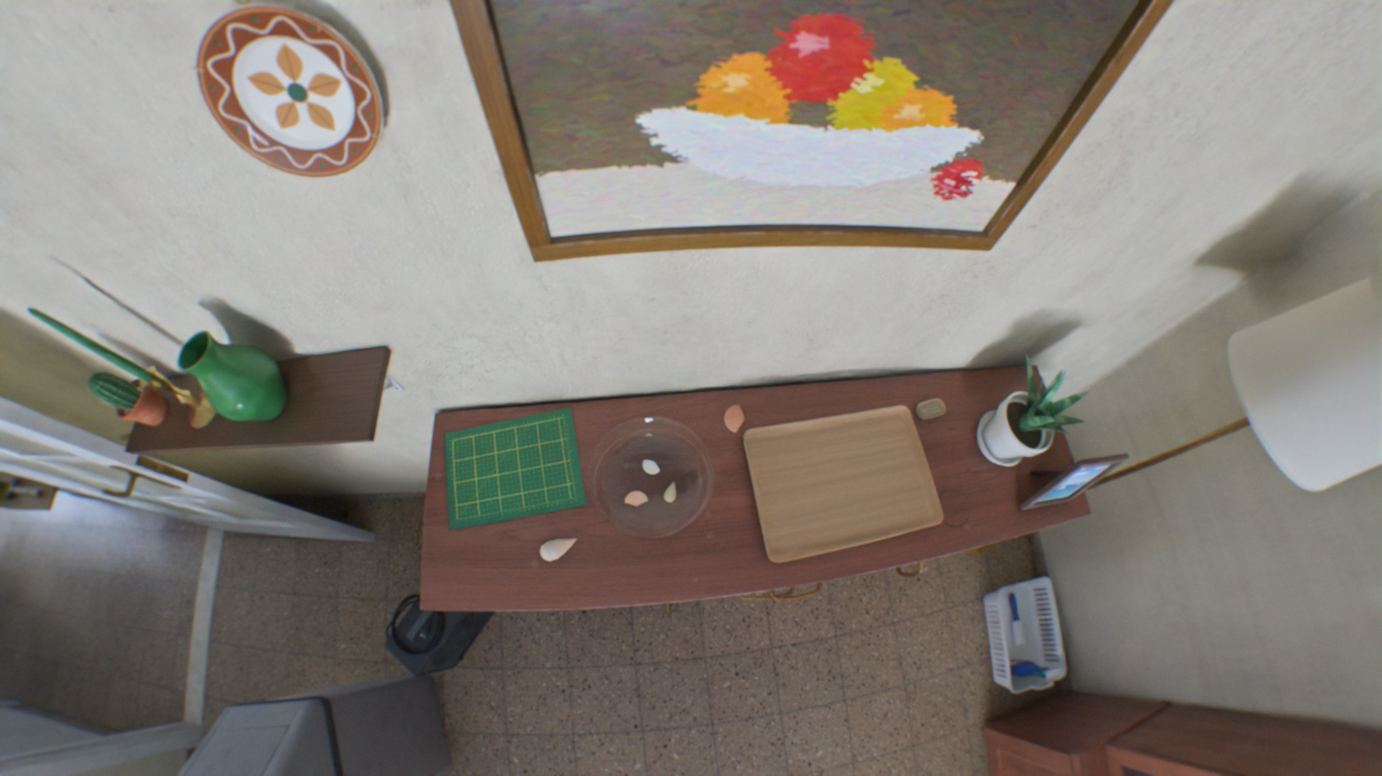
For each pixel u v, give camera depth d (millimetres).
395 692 1114
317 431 632
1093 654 1248
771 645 1492
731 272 663
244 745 643
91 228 337
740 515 885
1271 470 699
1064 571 1450
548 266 605
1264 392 506
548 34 319
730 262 642
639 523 871
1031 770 997
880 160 480
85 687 1074
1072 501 904
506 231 533
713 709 1385
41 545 1315
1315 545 577
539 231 517
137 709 1093
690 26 329
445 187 454
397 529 1608
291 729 702
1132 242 626
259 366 570
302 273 520
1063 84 365
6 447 513
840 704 1393
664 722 1359
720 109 411
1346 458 393
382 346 715
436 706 1298
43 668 1057
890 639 1498
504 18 298
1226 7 248
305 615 1410
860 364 991
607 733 1332
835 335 862
